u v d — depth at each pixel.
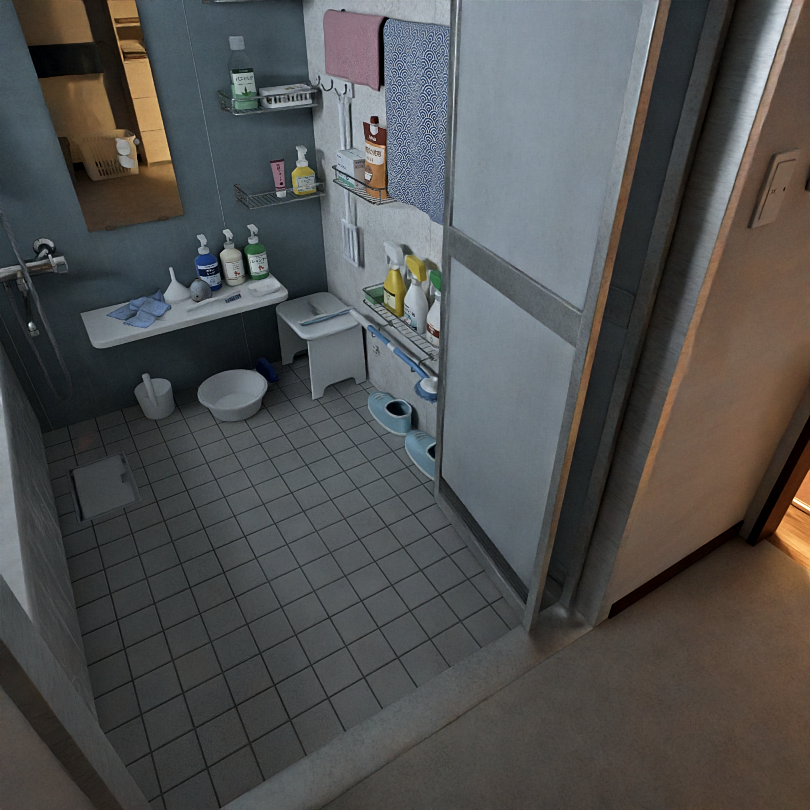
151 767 1.343
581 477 1.421
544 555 1.406
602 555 1.481
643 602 1.678
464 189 1.319
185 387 2.513
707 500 1.585
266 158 2.208
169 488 2.051
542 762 1.347
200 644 1.584
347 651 1.565
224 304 2.170
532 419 1.314
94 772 0.824
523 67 1.038
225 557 1.813
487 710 1.441
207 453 2.194
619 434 1.296
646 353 1.163
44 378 2.190
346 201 2.112
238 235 2.300
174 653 1.564
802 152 0.974
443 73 1.378
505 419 1.423
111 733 1.403
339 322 2.365
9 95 1.732
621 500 1.358
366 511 1.960
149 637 1.602
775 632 1.602
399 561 1.797
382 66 1.651
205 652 1.565
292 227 2.400
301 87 2.073
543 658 1.543
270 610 1.665
